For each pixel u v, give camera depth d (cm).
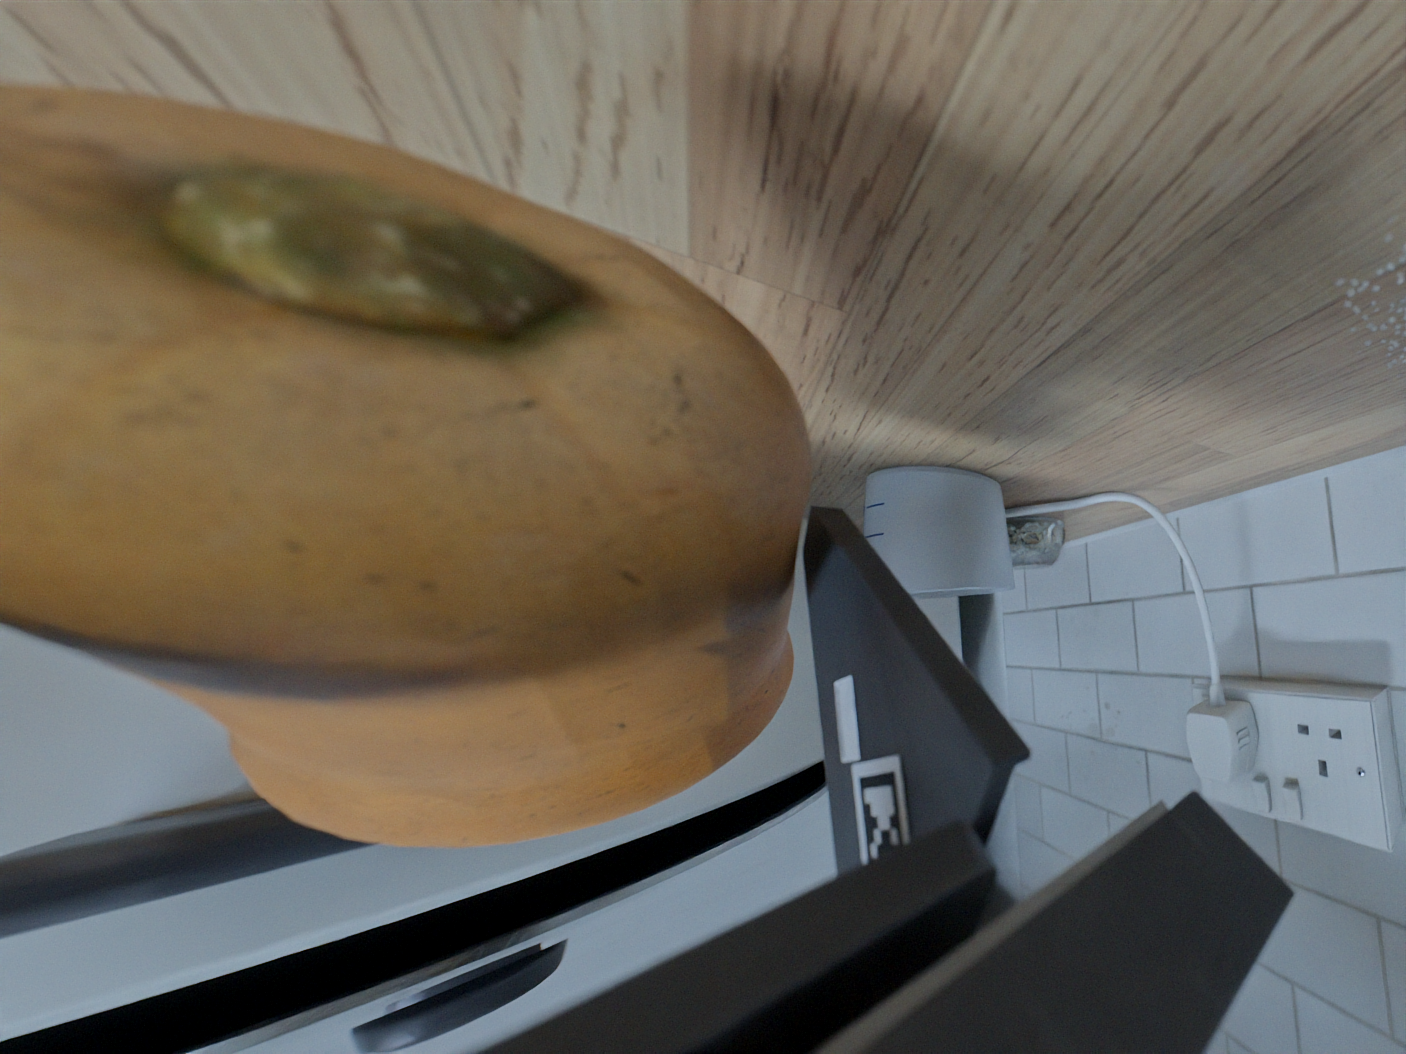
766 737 17.8
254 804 9.3
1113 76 6.1
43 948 8.4
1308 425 20.3
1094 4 5.3
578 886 13.7
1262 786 27.4
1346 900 28.2
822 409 14.2
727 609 6.0
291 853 8.9
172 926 9.1
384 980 11.1
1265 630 31.9
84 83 5.1
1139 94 6.3
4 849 8.3
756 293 9.2
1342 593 28.1
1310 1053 30.0
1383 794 23.2
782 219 7.6
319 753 5.1
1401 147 7.5
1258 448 22.9
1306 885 30.0
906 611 6.4
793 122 6.2
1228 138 7.1
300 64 5.1
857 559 7.0
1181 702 37.6
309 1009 10.4
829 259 8.5
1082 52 5.8
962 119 6.4
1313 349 13.7
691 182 6.9
